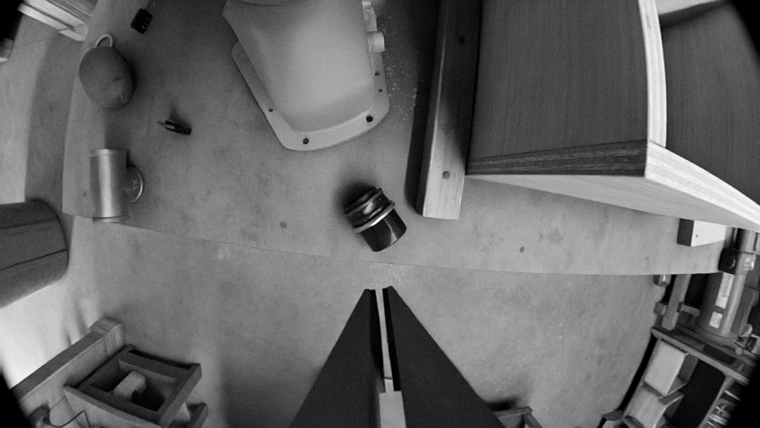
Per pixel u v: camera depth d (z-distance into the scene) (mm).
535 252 369
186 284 1168
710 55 243
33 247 809
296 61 219
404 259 348
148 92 288
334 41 218
